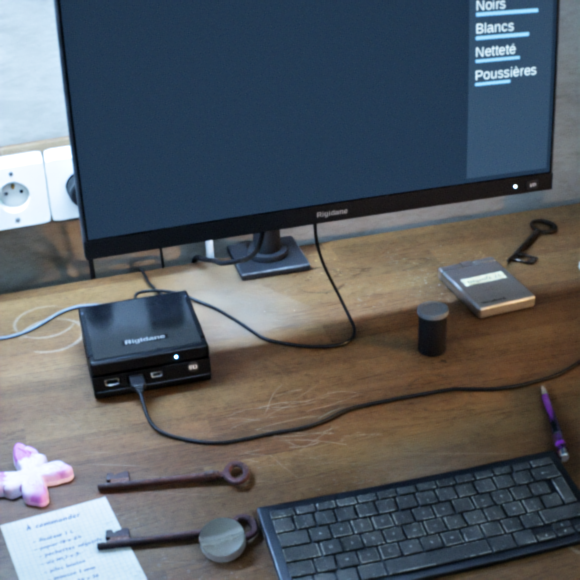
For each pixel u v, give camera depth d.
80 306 1.351
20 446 1.084
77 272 1.450
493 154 1.228
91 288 1.397
